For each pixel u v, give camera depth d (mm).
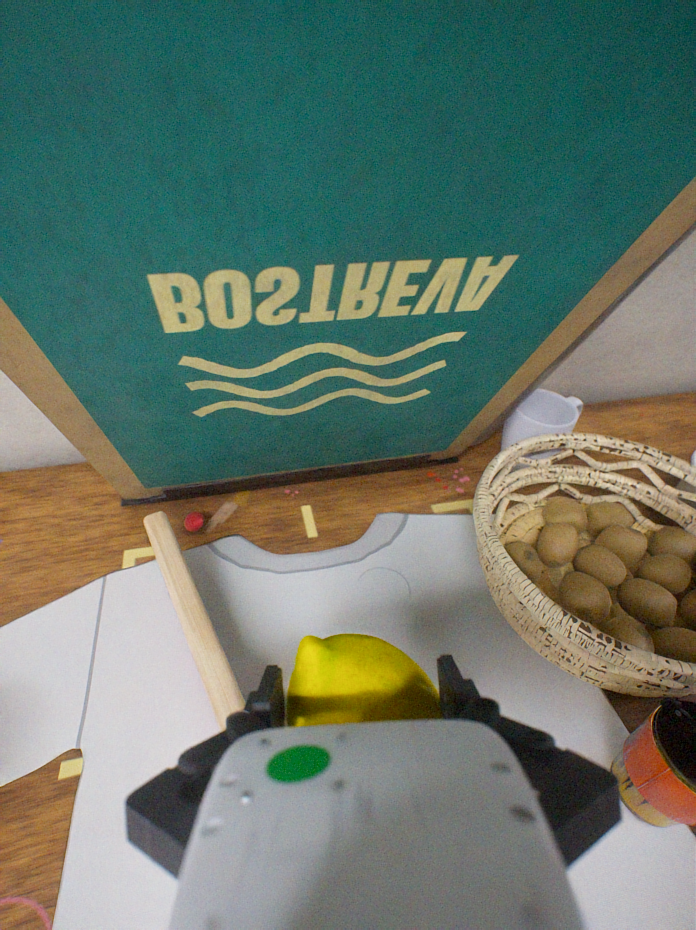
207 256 255
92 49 164
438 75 191
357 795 133
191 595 400
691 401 825
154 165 204
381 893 104
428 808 127
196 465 526
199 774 179
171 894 344
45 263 241
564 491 655
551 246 296
